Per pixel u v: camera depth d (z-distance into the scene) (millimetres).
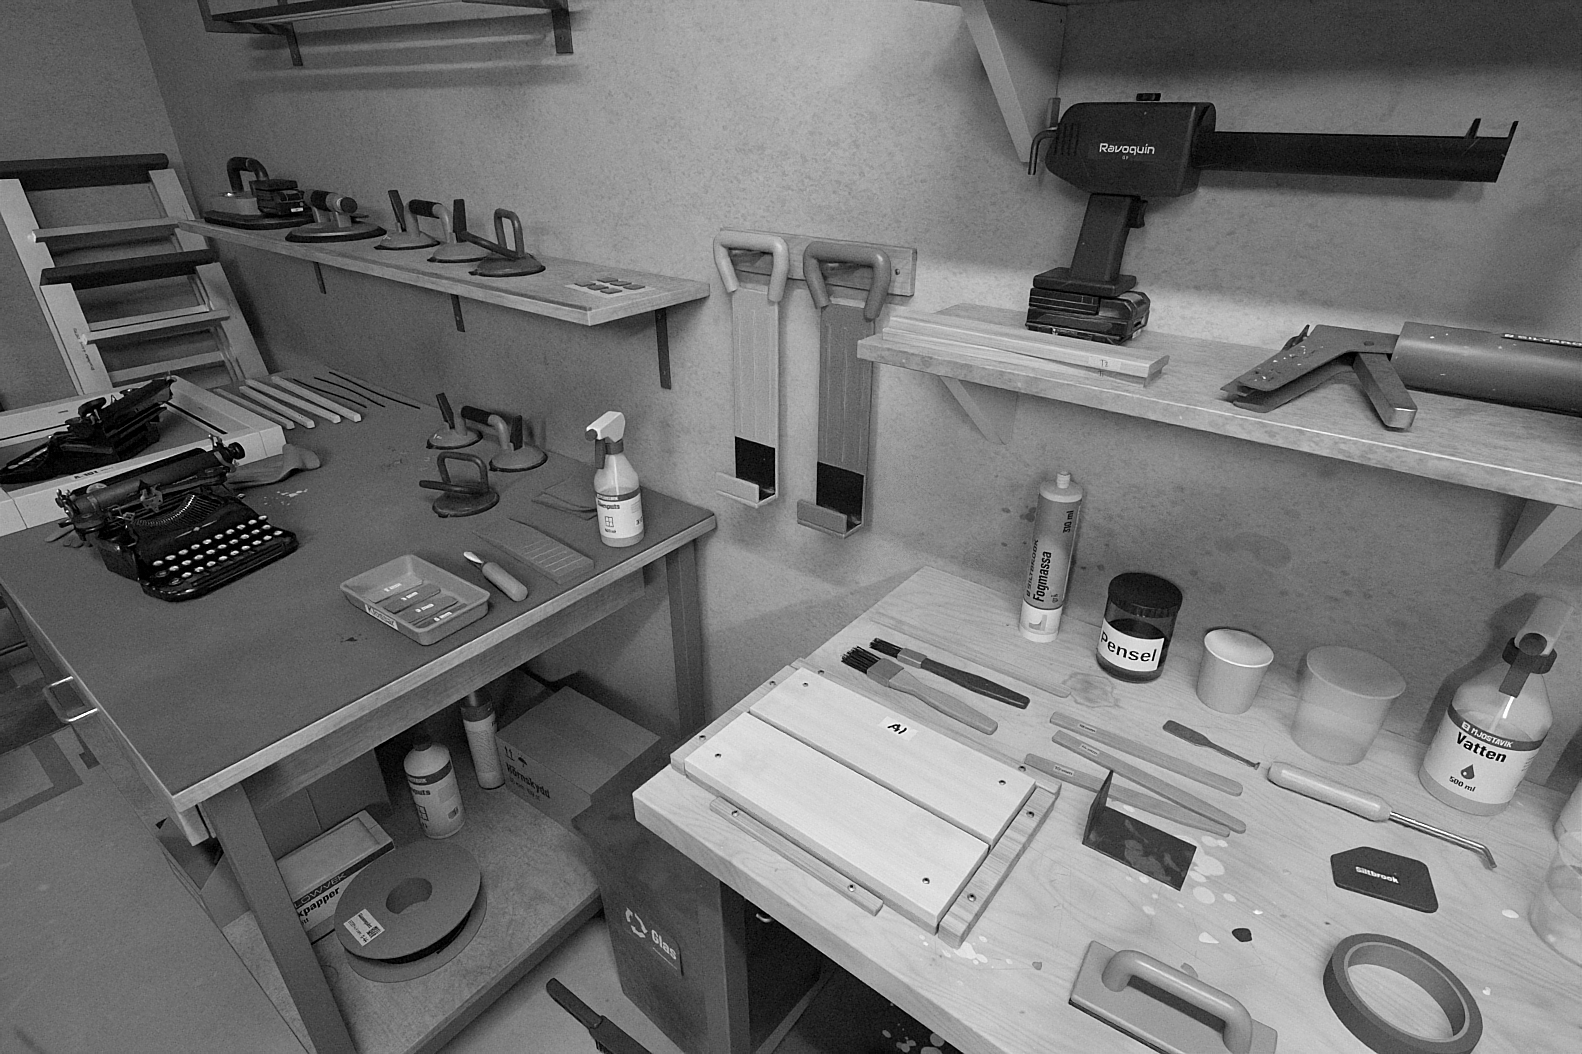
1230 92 812
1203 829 810
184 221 2002
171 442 1845
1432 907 728
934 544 1248
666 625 1787
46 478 1663
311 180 2046
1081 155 834
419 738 1653
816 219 1166
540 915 1564
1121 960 641
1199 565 1006
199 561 1338
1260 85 795
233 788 999
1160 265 909
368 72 1721
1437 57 711
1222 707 960
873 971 700
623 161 1359
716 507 1536
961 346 855
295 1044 1523
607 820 1390
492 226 1649
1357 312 813
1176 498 993
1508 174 711
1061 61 896
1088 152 828
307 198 1799
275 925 1096
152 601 1265
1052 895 747
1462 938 707
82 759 2172
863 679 1023
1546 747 849
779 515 1437
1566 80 669
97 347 2479
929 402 1161
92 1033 1543
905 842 767
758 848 795
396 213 1652
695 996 1357
